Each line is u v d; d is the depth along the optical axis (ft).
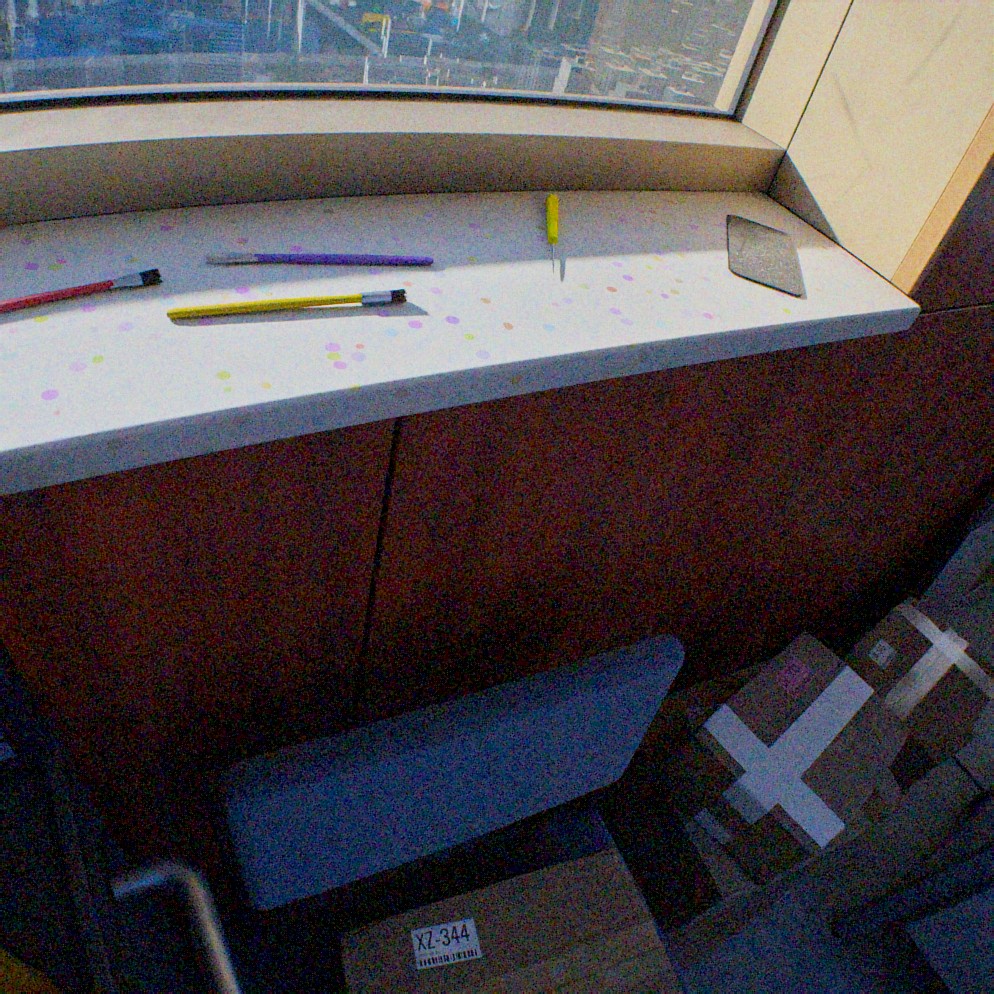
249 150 1.513
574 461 1.842
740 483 2.456
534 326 1.465
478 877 2.549
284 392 1.173
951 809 4.868
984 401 3.243
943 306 2.256
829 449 2.643
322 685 2.075
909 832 4.683
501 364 1.351
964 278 2.186
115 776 1.898
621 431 1.846
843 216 2.183
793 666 3.009
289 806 1.652
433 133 1.697
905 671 3.932
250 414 1.140
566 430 1.726
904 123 1.925
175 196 1.506
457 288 1.510
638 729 2.278
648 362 1.556
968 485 4.323
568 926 2.134
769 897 3.359
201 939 1.402
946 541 5.296
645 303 1.634
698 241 1.962
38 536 1.190
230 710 1.931
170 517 1.316
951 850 4.106
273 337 1.269
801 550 3.416
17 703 1.167
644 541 2.413
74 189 1.384
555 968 2.041
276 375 1.198
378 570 1.779
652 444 1.970
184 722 1.863
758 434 2.249
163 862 1.492
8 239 1.334
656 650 2.069
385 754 1.709
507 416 1.580
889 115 1.957
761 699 2.864
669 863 2.987
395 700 2.387
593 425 1.765
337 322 1.339
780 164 2.376
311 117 1.626
